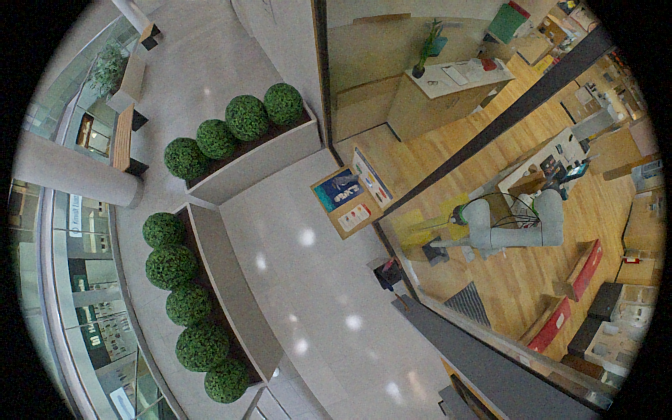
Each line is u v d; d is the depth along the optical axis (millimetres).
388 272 1928
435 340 946
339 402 1682
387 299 1923
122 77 2196
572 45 2378
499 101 2487
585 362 1194
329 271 1981
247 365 1334
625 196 2204
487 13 875
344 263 1997
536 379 344
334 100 1490
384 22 869
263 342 1597
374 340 1838
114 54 1925
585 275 1481
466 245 1356
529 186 966
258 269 1981
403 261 1997
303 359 1795
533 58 2599
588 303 1766
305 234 2053
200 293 1250
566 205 2125
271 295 1930
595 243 1587
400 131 2075
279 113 1467
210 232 1736
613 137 1507
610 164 1756
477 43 1261
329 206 1173
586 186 2211
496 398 392
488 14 886
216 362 1071
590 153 2142
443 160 2222
